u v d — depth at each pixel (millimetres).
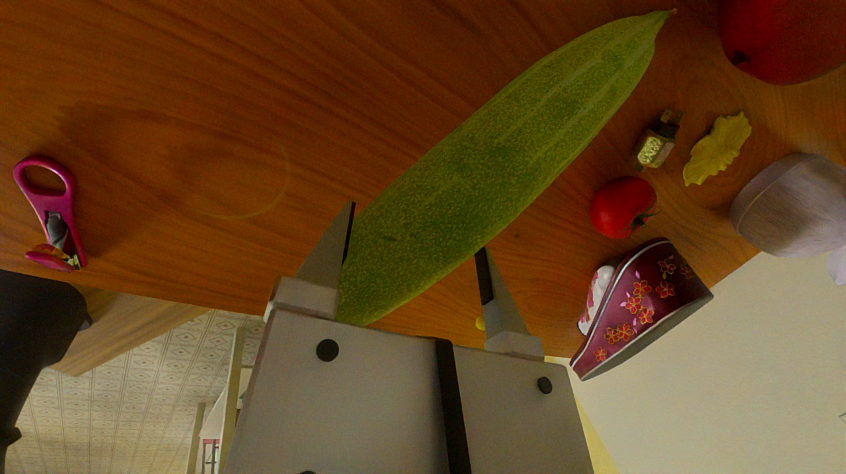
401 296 152
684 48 219
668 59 222
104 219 196
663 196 336
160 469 2695
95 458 2266
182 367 1733
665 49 216
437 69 189
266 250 248
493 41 186
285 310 89
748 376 502
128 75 150
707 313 576
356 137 206
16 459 2015
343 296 144
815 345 446
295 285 106
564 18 186
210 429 1868
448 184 144
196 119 173
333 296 111
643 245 339
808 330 458
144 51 145
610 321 374
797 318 473
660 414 587
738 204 373
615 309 365
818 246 320
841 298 436
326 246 125
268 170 205
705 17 206
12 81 135
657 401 598
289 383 78
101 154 170
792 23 151
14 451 1933
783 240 335
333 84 180
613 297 365
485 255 171
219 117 176
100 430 1993
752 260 542
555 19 185
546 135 152
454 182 144
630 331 347
